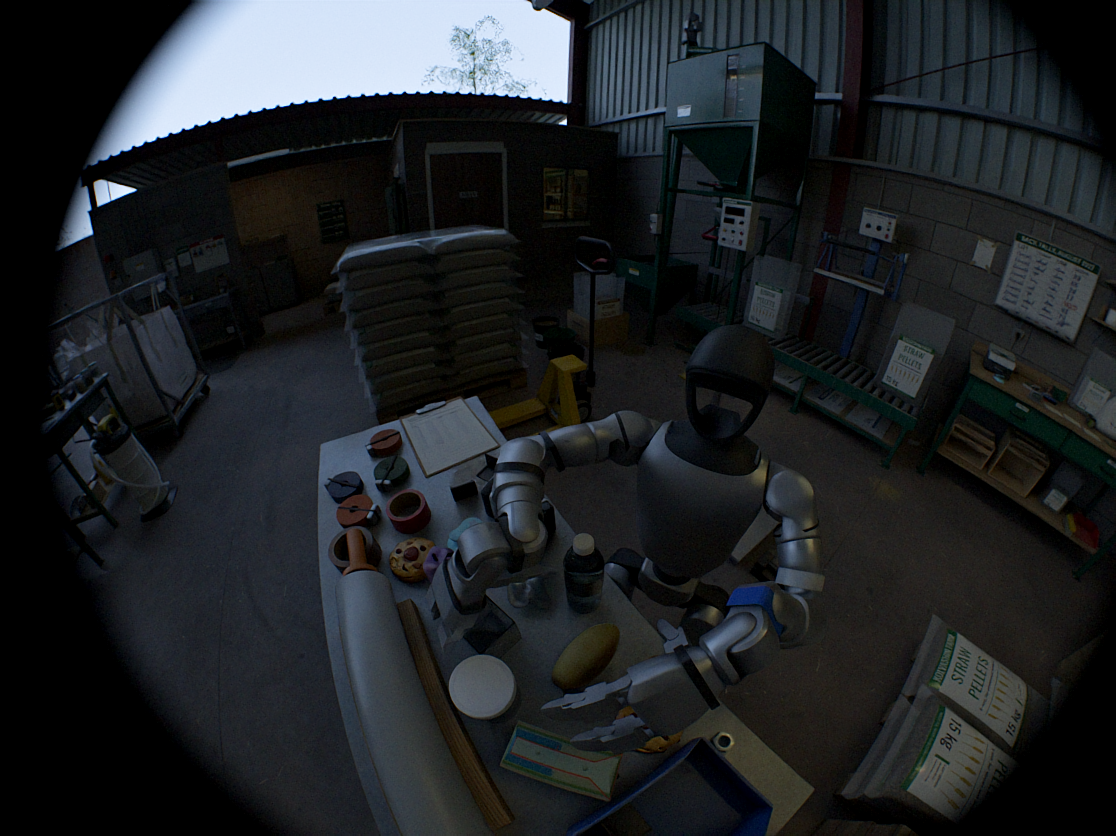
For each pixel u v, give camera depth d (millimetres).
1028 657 690
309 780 501
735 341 399
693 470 496
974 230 1608
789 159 2449
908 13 1307
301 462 1848
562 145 4014
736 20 2551
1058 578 953
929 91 1561
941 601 1124
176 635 691
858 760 647
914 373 1862
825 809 529
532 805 269
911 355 1854
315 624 1026
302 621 1017
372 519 649
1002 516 1487
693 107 2249
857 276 2233
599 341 3516
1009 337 1589
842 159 2233
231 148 2922
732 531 493
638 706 232
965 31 1041
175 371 1860
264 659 813
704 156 2557
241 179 3664
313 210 4760
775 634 266
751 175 2117
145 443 1639
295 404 2408
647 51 3660
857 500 1790
